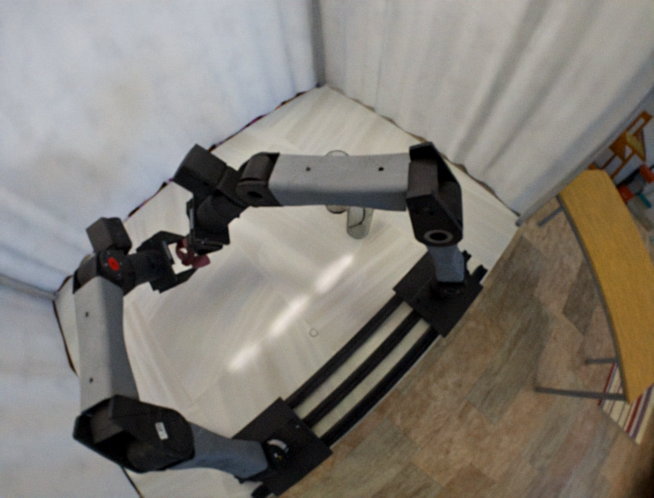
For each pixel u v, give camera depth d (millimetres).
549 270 1549
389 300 634
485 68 516
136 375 592
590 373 1232
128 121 590
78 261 731
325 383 589
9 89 258
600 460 953
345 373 597
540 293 1489
